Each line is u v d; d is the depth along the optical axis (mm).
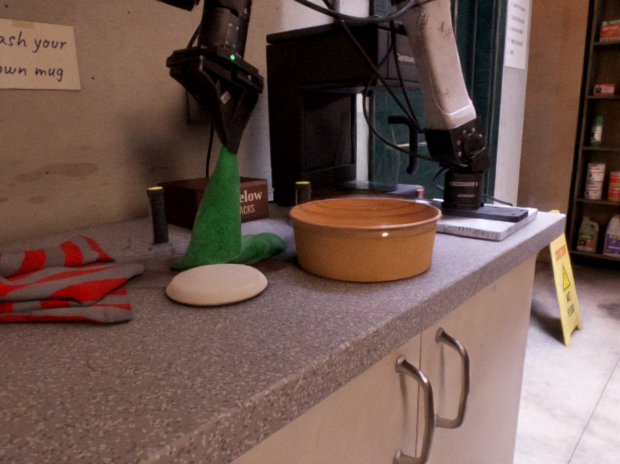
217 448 282
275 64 879
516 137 2311
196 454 270
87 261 543
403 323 433
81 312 409
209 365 341
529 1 2182
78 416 283
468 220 717
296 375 328
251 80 561
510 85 2154
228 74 537
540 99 3252
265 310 437
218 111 551
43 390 311
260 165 1089
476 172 745
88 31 764
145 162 875
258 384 315
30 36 701
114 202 842
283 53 861
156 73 864
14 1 680
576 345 2202
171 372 332
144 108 858
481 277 562
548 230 752
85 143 789
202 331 396
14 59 690
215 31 531
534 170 3375
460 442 711
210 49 504
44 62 721
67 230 788
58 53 734
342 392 446
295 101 867
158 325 409
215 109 552
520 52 2183
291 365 338
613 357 2082
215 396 302
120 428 271
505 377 832
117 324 413
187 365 341
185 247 661
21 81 702
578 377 1933
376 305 443
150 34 844
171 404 294
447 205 758
